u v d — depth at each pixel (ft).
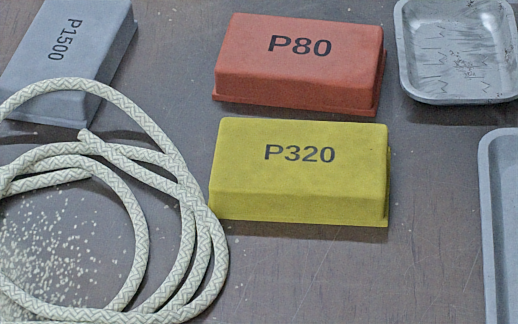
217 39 2.842
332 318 2.280
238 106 2.683
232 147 2.476
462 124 2.623
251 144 2.480
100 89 2.593
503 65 2.739
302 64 2.643
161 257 2.395
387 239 2.408
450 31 2.832
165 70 2.773
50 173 2.525
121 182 2.484
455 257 2.371
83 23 2.760
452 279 2.334
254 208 2.431
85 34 2.733
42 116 2.654
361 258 2.377
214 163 2.451
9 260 2.400
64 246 2.422
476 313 2.276
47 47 2.707
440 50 2.786
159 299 2.292
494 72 2.730
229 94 2.681
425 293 2.313
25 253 2.412
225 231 2.436
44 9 2.801
